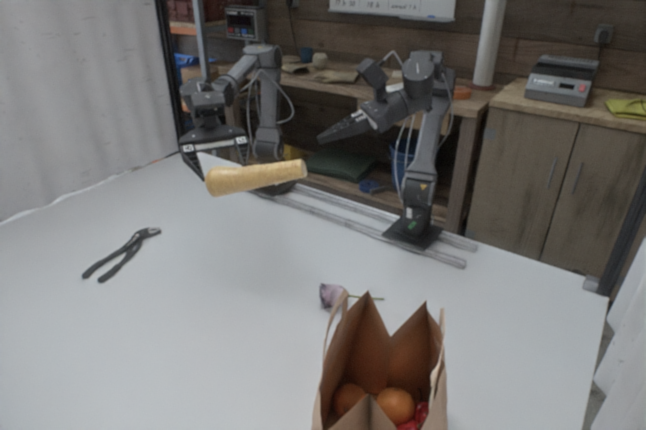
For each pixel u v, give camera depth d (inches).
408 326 24.45
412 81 31.01
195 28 101.67
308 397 30.55
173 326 36.48
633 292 33.40
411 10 94.29
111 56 56.49
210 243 47.19
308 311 38.09
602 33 75.87
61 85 52.05
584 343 34.63
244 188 34.20
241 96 120.72
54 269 43.14
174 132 68.40
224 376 32.09
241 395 30.68
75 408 29.58
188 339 35.24
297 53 117.82
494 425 28.54
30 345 34.47
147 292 40.21
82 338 35.21
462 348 34.37
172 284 41.22
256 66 46.51
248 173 33.61
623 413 23.57
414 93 32.16
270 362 33.24
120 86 58.75
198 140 36.87
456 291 40.32
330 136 33.91
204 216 52.13
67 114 53.67
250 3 114.86
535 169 75.68
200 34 101.53
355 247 46.52
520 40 86.41
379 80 32.00
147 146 64.93
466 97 81.43
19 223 50.77
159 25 59.43
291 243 47.18
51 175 54.80
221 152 135.60
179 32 105.14
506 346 34.49
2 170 50.00
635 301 27.31
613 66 79.35
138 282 41.46
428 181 44.34
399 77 96.12
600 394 64.53
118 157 62.07
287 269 43.25
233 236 48.37
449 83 42.55
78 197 56.37
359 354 28.29
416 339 25.80
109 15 54.43
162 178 61.19
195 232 49.08
